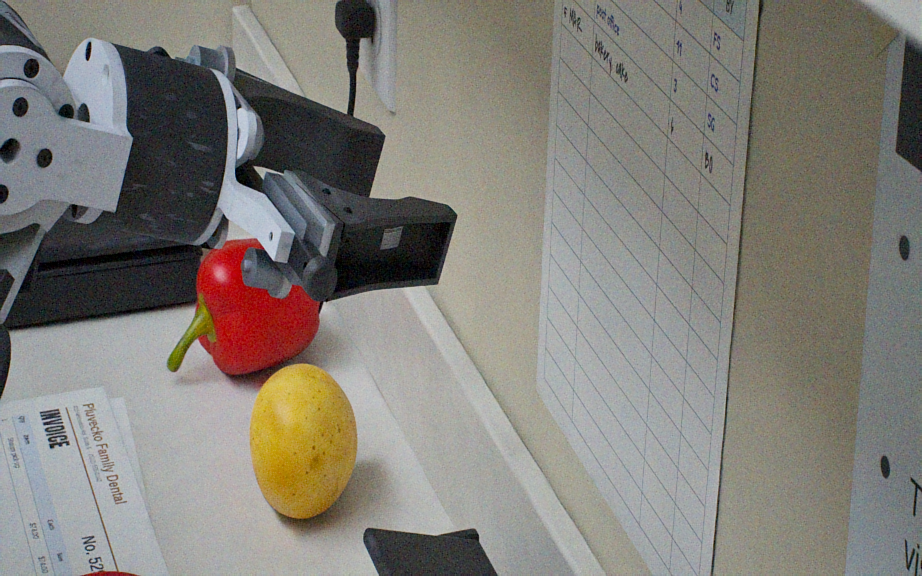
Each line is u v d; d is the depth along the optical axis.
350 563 1.156
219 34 1.670
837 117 0.751
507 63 1.090
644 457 0.949
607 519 1.003
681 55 0.876
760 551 0.842
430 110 1.228
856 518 0.760
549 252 1.049
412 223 0.819
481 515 1.136
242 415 1.289
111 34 1.637
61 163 0.728
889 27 0.708
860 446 0.752
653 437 0.937
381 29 1.297
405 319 1.250
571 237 1.016
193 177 0.765
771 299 0.814
